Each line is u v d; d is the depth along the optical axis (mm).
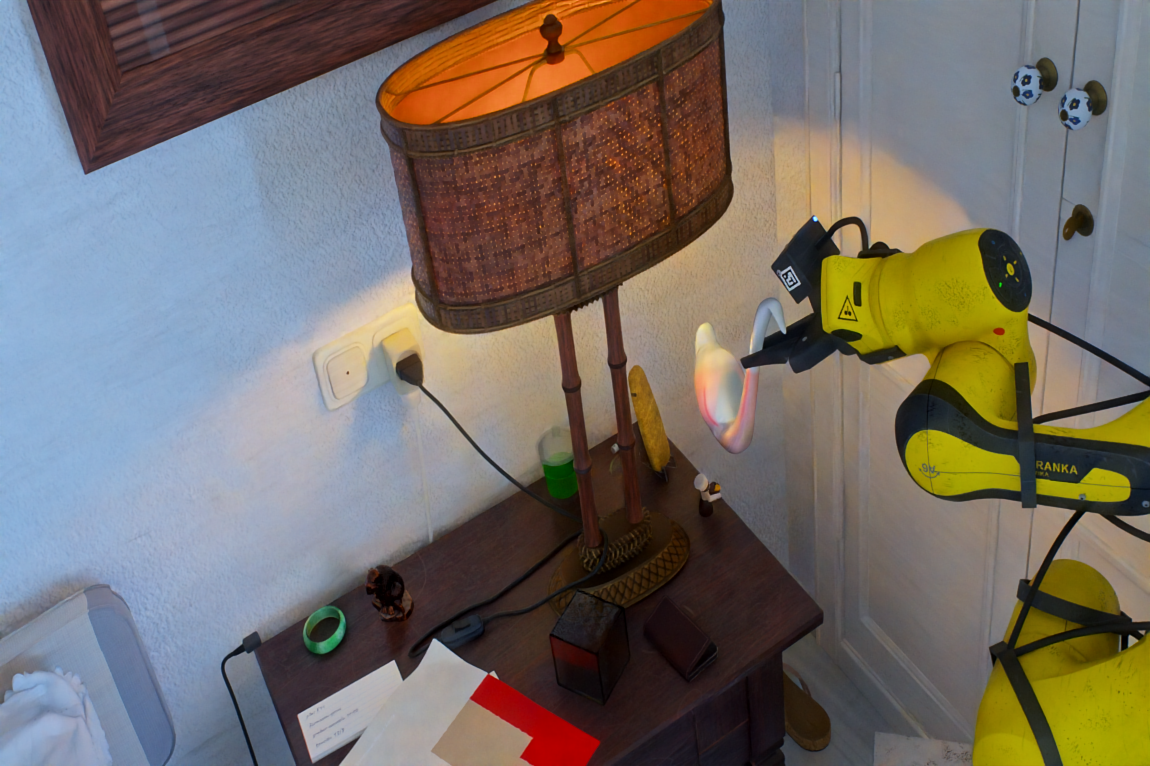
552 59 1373
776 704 1751
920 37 1567
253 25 1447
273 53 1468
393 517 1857
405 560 1845
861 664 2250
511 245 1343
